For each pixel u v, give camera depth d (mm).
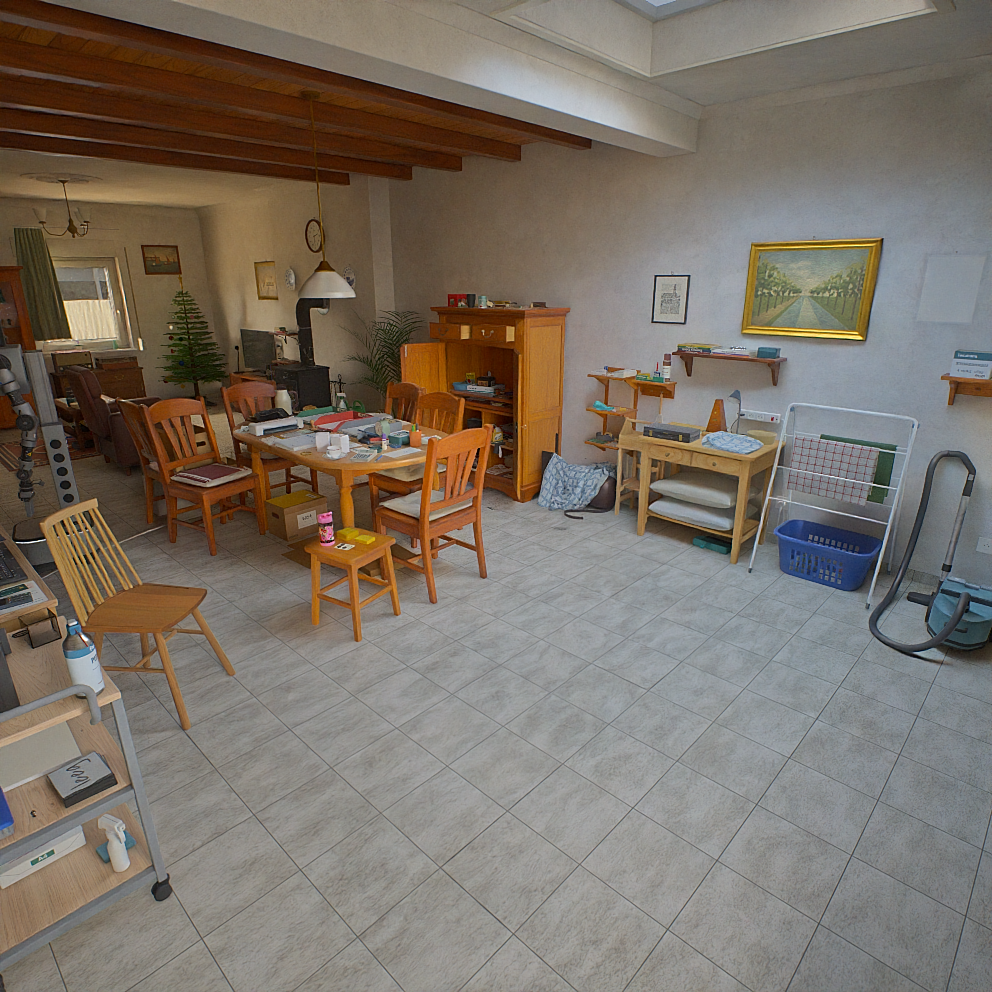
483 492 5331
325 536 3108
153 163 4874
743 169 3825
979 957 1623
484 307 4906
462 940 1691
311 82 2958
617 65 3073
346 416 4496
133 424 4255
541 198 4902
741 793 2179
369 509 4945
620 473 4688
